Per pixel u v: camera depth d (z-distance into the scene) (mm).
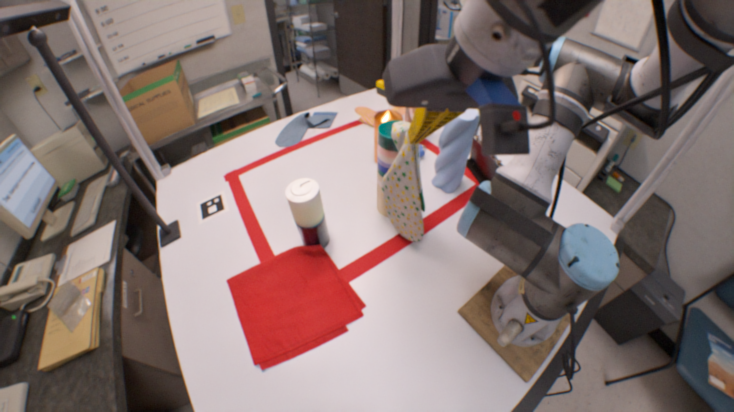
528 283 320
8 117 658
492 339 364
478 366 345
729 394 387
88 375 396
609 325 1028
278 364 357
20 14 141
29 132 768
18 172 573
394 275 468
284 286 450
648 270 608
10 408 266
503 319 357
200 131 1480
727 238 561
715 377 445
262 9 1212
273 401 315
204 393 311
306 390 330
